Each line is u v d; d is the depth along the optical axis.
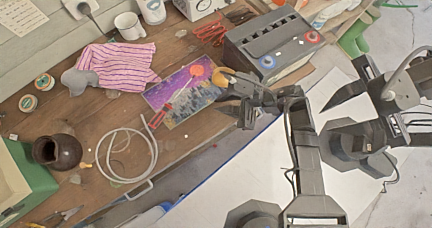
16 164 0.551
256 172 0.737
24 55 0.643
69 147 0.624
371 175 0.733
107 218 1.443
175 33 0.808
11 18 0.519
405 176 1.554
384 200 1.512
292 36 0.626
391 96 0.192
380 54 1.783
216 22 0.820
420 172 1.563
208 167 1.541
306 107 0.433
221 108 0.572
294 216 0.324
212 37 0.803
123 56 0.767
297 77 0.782
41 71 0.751
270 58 0.586
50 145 0.673
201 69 0.775
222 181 0.728
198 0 0.709
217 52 0.794
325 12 1.067
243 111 0.538
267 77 0.629
